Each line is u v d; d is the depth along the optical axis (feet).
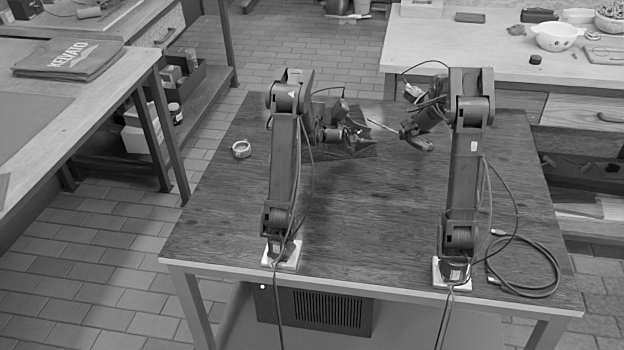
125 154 8.209
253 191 4.318
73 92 5.441
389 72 5.517
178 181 7.582
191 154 9.021
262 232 3.527
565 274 3.511
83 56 5.944
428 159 4.601
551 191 6.942
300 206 4.149
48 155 4.525
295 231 3.395
